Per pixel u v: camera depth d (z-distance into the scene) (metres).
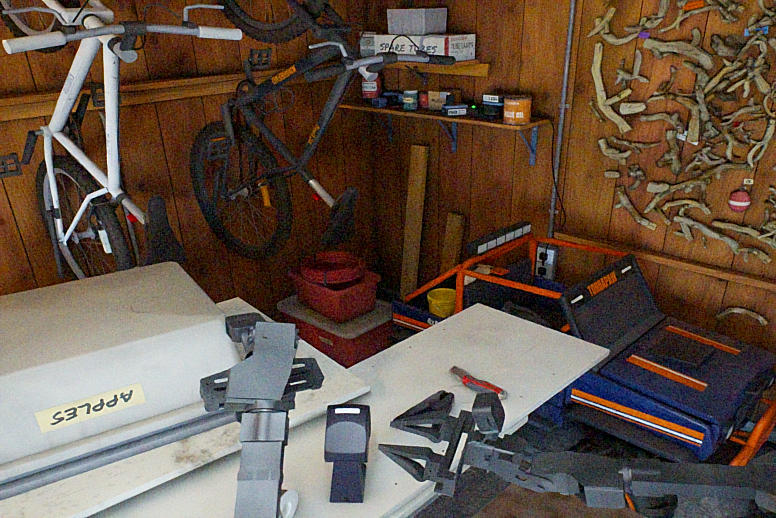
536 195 2.988
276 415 0.673
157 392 1.173
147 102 2.615
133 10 2.481
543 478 0.810
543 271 3.044
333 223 2.159
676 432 1.995
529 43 2.728
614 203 2.731
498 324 1.711
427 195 3.474
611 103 2.528
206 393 0.775
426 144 3.343
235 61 2.856
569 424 2.782
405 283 3.651
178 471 1.139
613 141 2.608
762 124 2.234
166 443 1.198
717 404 1.972
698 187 2.464
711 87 2.255
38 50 1.898
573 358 1.541
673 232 2.599
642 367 2.139
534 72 2.762
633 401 2.065
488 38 2.857
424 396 1.409
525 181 3.001
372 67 1.815
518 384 1.443
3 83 2.252
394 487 1.148
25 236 2.467
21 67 2.275
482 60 2.920
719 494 0.749
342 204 2.120
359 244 3.811
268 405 0.670
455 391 1.424
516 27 2.743
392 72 3.321
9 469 1.059
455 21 2.943
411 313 2.673
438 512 2.324
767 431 2.166
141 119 2.641
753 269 2.435
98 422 1.133
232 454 1.243
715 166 2.393
